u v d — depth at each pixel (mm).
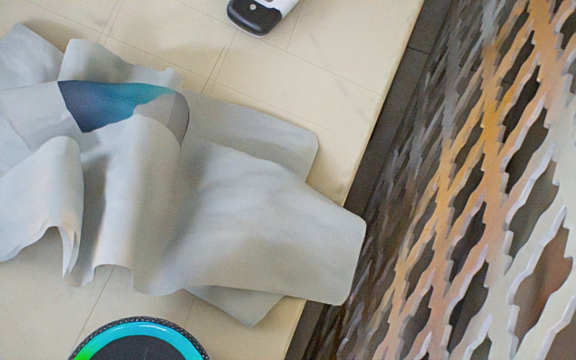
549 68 800
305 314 1410
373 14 669
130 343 487
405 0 673
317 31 664
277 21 655
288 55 657
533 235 645
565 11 838
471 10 1331
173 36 659
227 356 595
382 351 916
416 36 1552
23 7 661
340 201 628
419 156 1218
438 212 951
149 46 656
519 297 973
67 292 603
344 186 631
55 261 609
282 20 665
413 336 1406
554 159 677
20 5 661
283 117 644
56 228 615
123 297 604
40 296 602
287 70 654
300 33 663
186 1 667
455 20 1433
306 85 651
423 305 1420
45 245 612
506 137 1467
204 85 649
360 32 664
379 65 658
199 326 600
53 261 609
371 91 652
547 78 792
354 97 650
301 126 642
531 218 1071
